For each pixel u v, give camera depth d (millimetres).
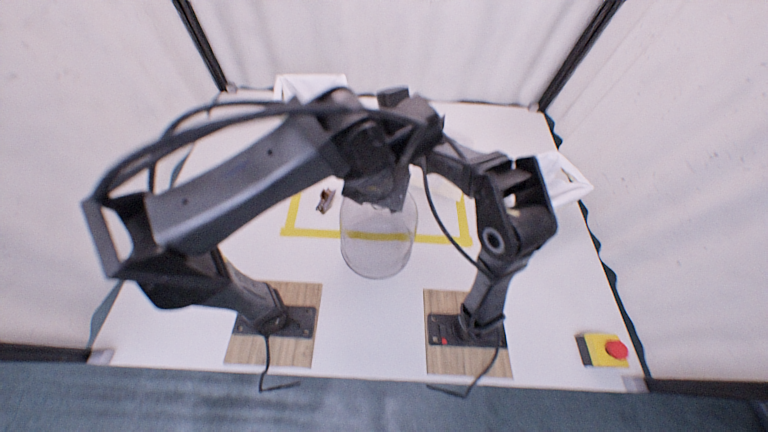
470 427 1305
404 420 1309
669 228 591
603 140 803
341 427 1286
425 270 726
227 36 914
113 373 1359
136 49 701
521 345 643
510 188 347
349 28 862
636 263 683
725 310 504
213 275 295
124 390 1326
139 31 694
